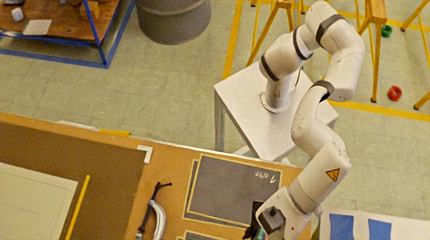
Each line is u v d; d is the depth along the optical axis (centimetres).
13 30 263.5
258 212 83.6
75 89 257.5
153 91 255.5
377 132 235.6
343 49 88.5
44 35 287.3
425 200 209.7
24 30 262.3
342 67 86.2
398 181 216.9
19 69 268.8
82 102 251.5
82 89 257.4
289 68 116.7
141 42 280.3
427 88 254.3
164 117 244.1
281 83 137.2
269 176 122.1
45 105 250.6
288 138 143.3
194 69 265.3
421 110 244.2
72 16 268.6
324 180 73.5
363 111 244.5
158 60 270.4
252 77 159.4
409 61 267.9
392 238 109.8
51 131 132.3
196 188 120.2
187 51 274.6
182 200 118.2
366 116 242.3
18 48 280.5
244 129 145.7
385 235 110.3
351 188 215.5
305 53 115.5
